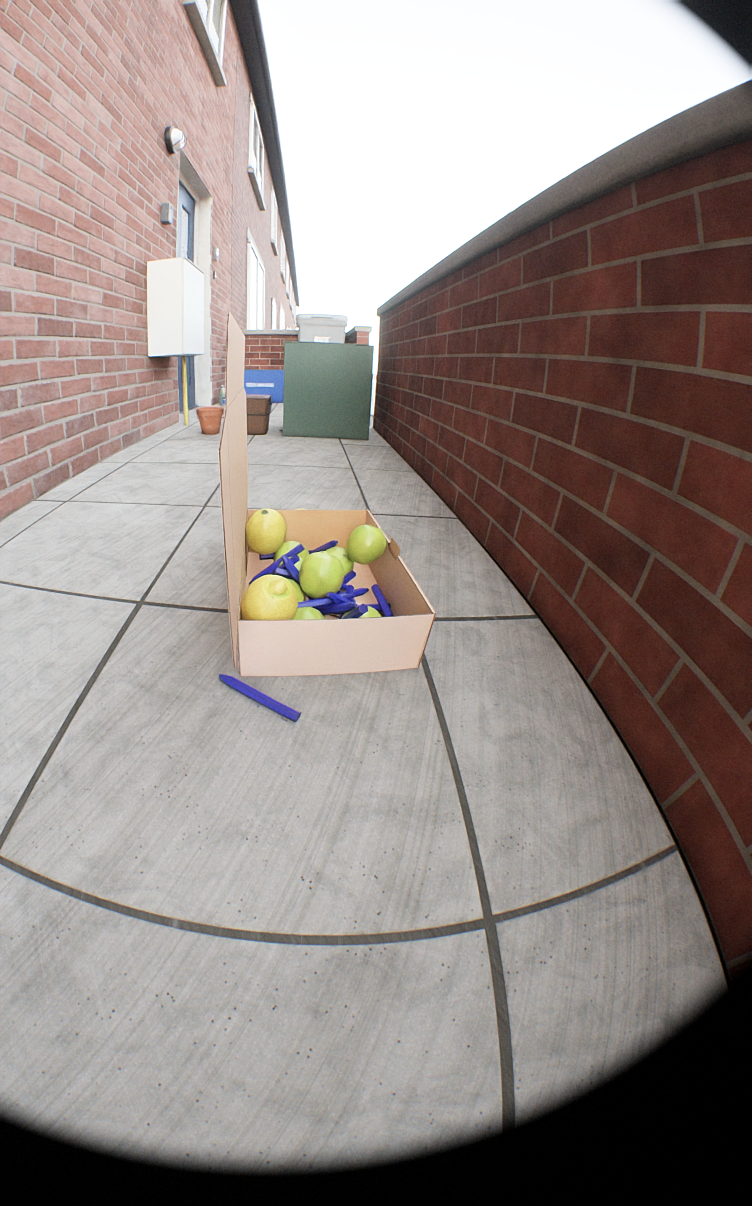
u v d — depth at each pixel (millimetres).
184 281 1698
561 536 513
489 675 450
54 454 1172
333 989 133
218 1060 74
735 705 149
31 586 645
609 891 142
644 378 309
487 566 732
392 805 295
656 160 152
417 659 469
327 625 438
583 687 395
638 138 156
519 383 638
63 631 534
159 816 284
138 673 467
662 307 250
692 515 248
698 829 128
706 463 225
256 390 3567
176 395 2393
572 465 485
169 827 274
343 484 1233
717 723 164
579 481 468
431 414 1211
